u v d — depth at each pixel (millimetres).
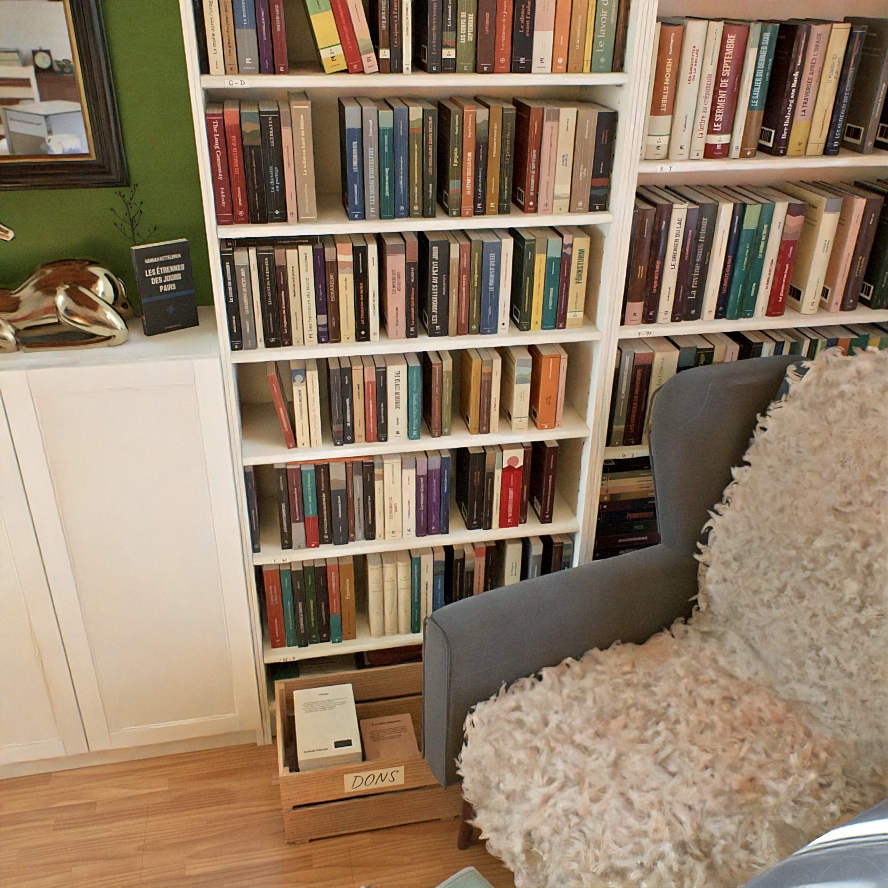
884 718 1551
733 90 1697
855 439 1607
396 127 1608
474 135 1634
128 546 1854
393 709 2215
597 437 1976
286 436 1854
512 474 2010
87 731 2056
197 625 1985
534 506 2137
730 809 1476
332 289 1727
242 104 1615
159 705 2071
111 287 1713
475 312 1810
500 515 2058
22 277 1688
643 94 1634
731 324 1915
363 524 2005
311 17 1492
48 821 2012
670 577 1881
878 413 1589
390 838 1985
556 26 1576
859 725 1598
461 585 2143
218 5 1487
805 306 1962
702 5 1841
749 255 1867
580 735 1581
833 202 1851
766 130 1800
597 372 1902
